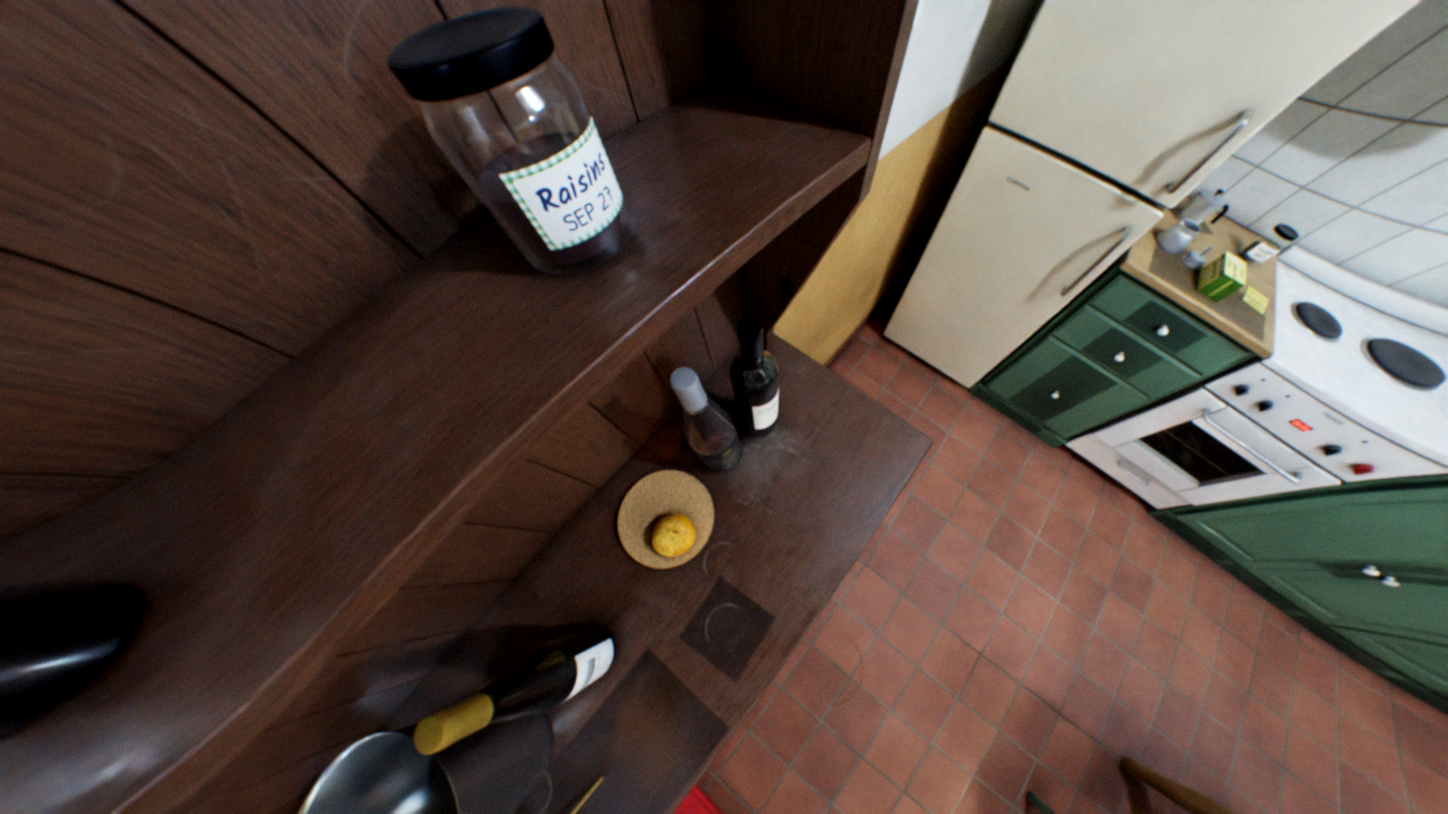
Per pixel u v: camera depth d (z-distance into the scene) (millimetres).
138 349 133
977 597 1342
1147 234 911
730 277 539
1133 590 1340
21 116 101
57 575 132
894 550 1415
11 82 99
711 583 552
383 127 159
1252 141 821
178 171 118
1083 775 1090
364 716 411
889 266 1516
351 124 148
